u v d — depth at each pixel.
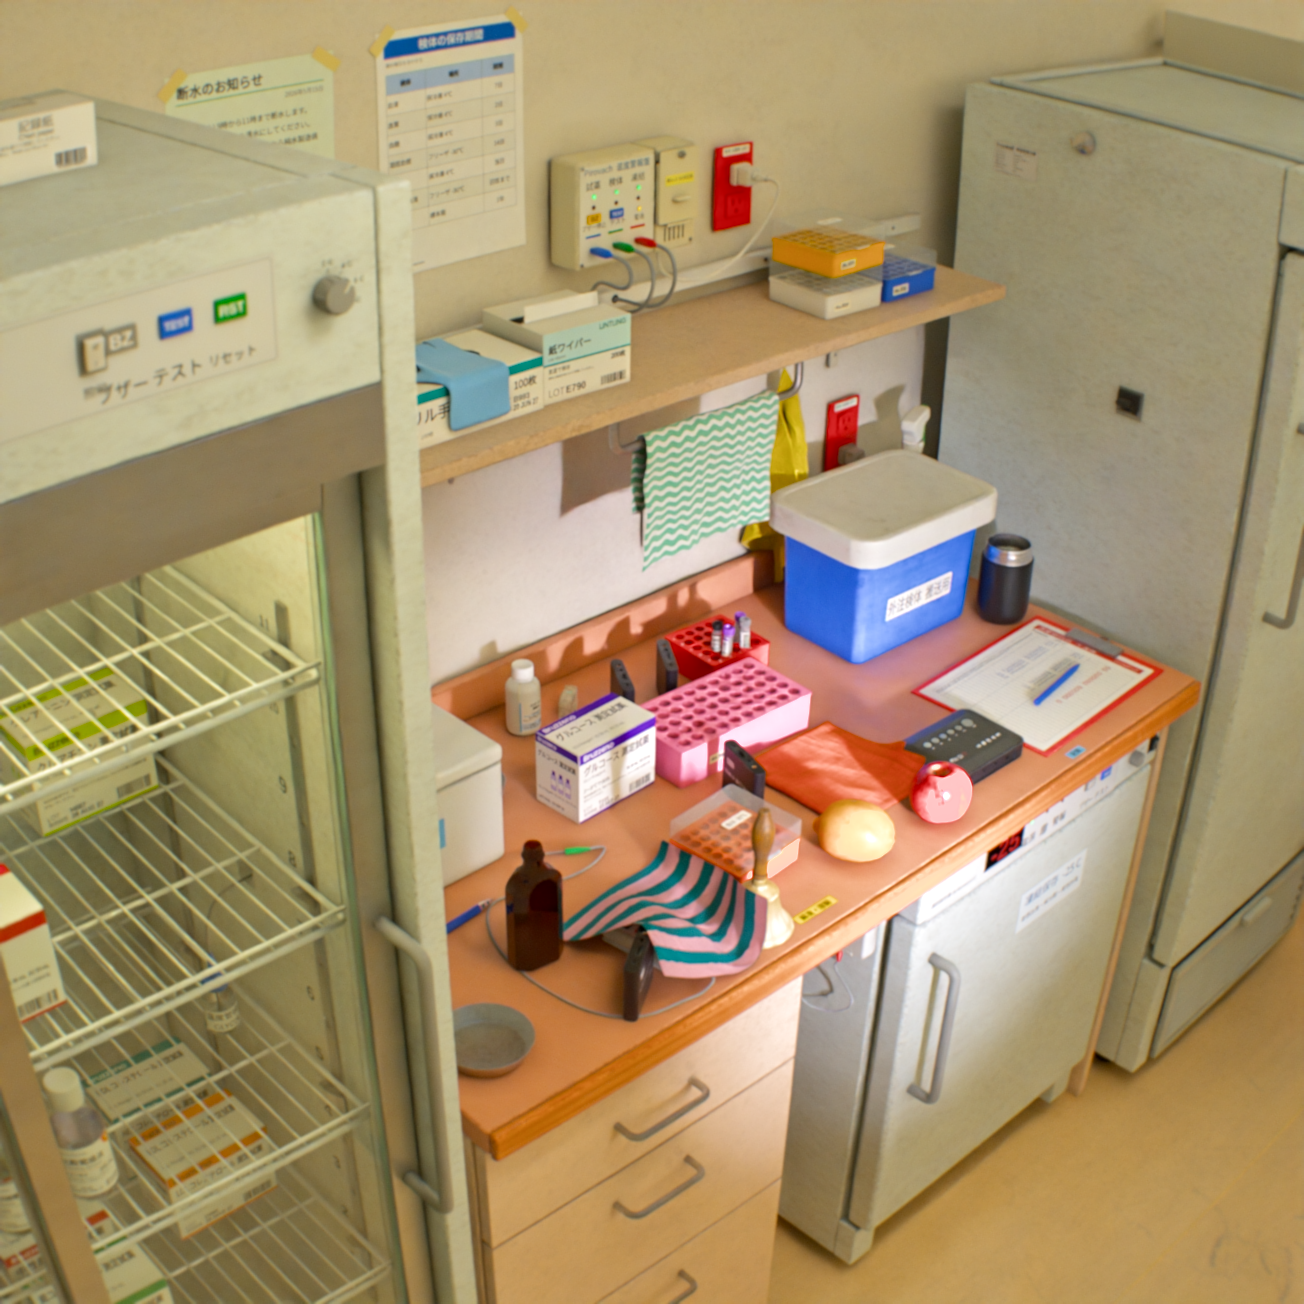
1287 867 2.963
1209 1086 2.825
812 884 1.973
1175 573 2.420
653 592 2.477
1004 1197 2.616
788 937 1.884
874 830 1.972
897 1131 2.310
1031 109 2.327
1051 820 2.253
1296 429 2.218
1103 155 2.265
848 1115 2.332
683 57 2.119
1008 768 2.187
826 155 2.378
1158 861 2.615
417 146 1.894
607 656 2.422
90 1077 1.746
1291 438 2.215
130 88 1.614
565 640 2.349
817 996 2.295
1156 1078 2.851
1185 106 2.371
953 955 2.203
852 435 2.643
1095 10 2.705
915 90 2.458
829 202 2.421
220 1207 1.695
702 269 2.267
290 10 1.706
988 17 2.513
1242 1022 2.971
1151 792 2.502
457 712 2.256
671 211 2.118
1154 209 2.235
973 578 2.652
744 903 1.867
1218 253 2.182
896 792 2.133
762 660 2.380
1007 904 2.259
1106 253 2.322
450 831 1.926
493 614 2.271
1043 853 2.277
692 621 2.518
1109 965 2.669
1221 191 2.142
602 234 2.065
